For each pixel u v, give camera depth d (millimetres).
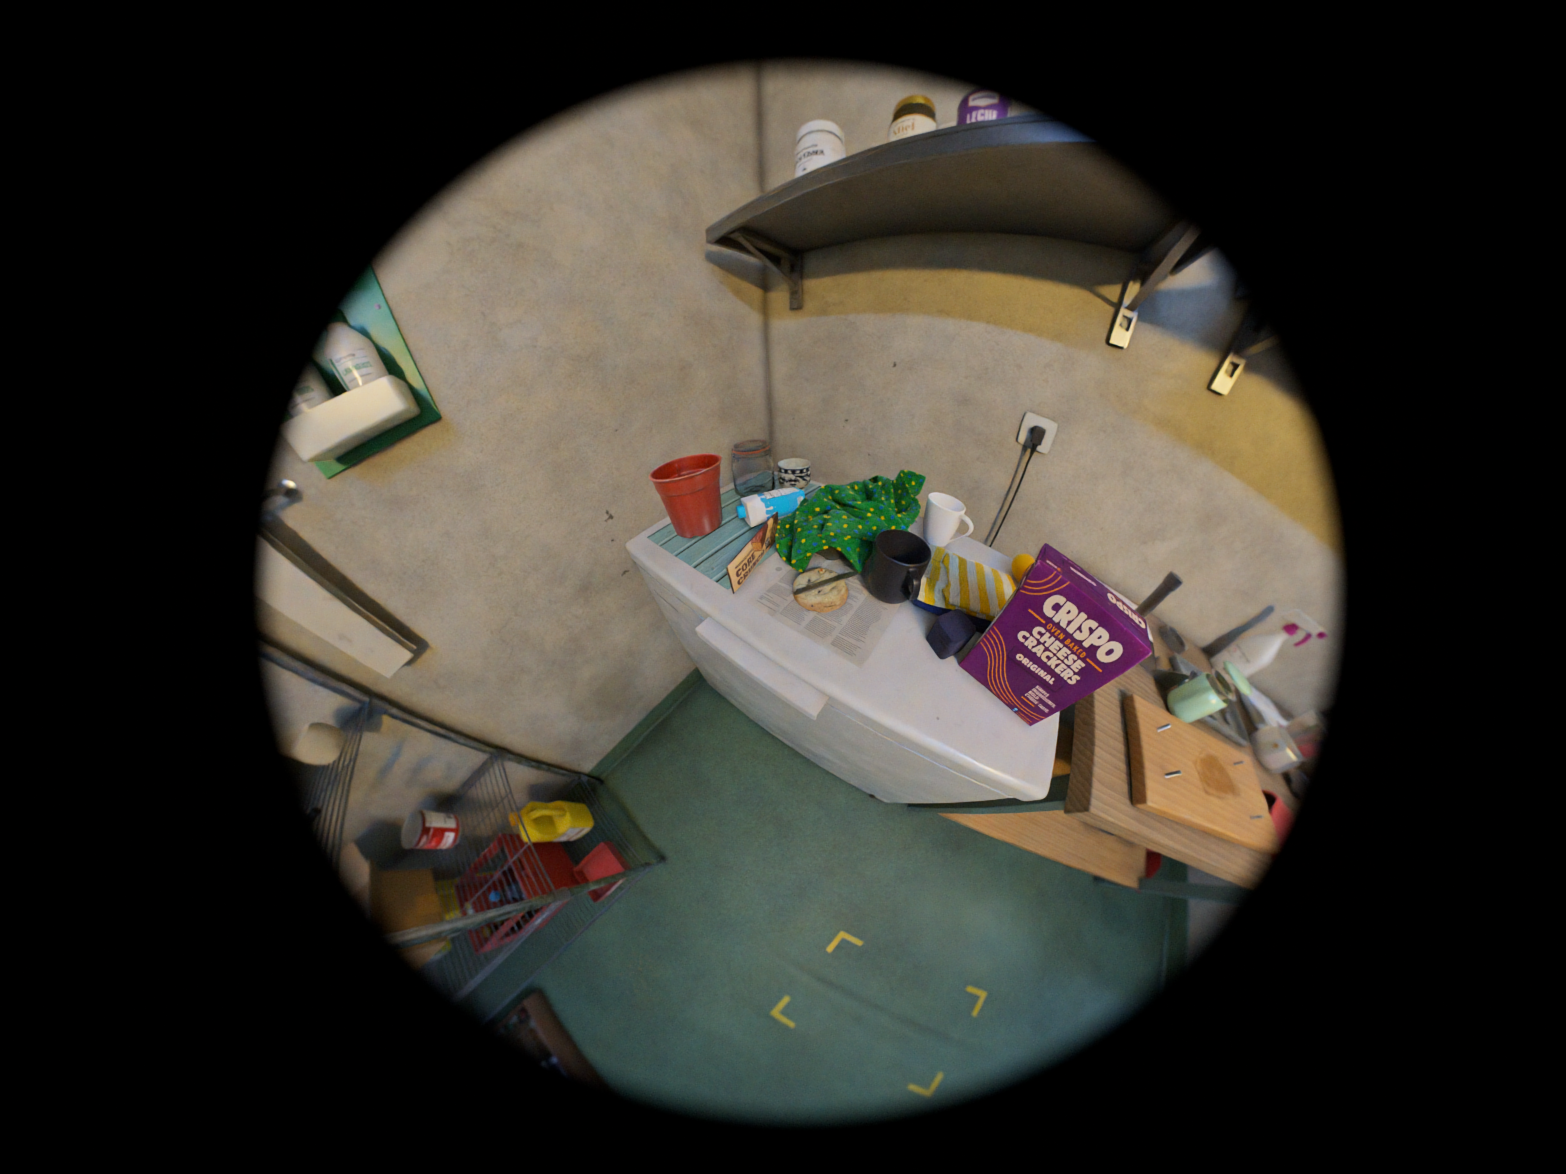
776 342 601
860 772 595
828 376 615
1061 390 290
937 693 319
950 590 413
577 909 351
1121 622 131
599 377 344
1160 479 221
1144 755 137
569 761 640
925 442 599
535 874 272
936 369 443
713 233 218
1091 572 458
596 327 266
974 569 449
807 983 282
